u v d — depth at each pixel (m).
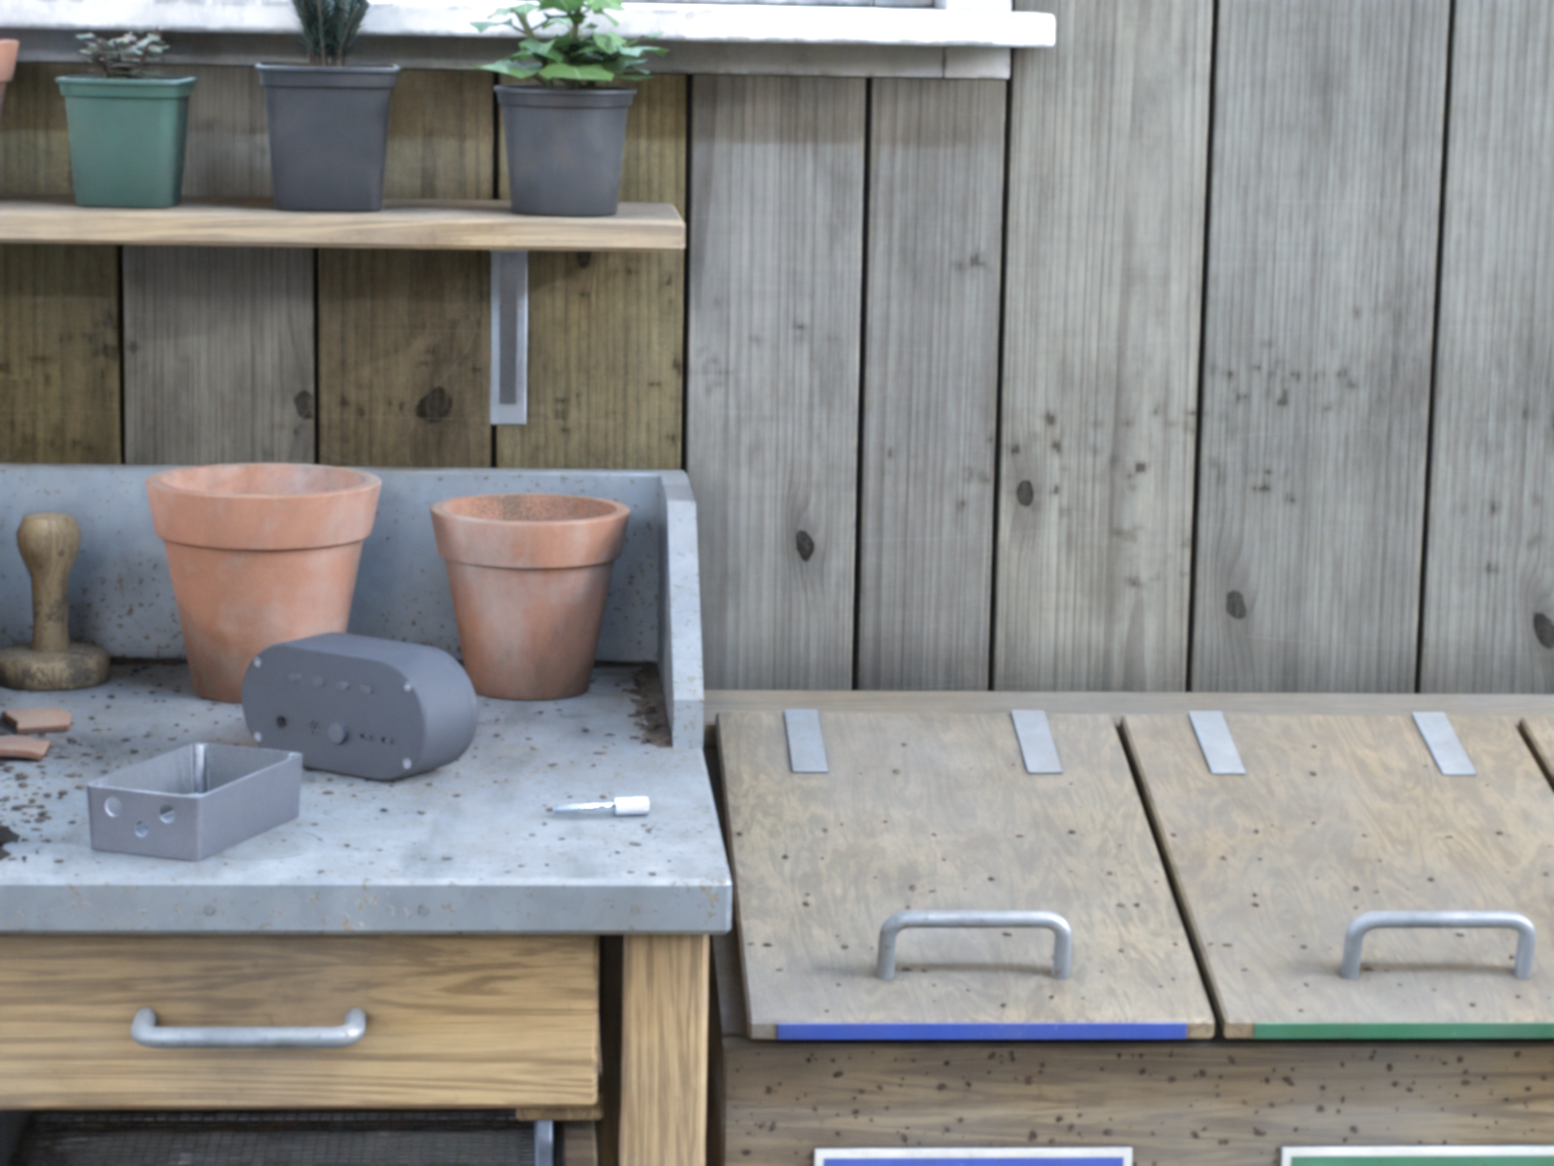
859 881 2.150
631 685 2.382
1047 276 2.468
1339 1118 2.058
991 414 2.482
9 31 2.389
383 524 2.427
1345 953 2.060
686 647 2.224
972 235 2.460
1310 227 2.474
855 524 2.504
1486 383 2.501
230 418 2.446
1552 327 2.498
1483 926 2.056
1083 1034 2.013
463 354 2.449
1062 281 2.469
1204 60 2.450
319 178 2.268
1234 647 2.521
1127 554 2.506
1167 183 2.463
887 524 2.490
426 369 2.449
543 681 2.322
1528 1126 2.067
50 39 2.392
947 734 2.338
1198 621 2.516
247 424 2.447
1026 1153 2.045
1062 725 2.357
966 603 2.504
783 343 2.463
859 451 2.495
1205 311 2.485
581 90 2.248
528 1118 1.959
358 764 2.097
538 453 2.463
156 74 2.291
